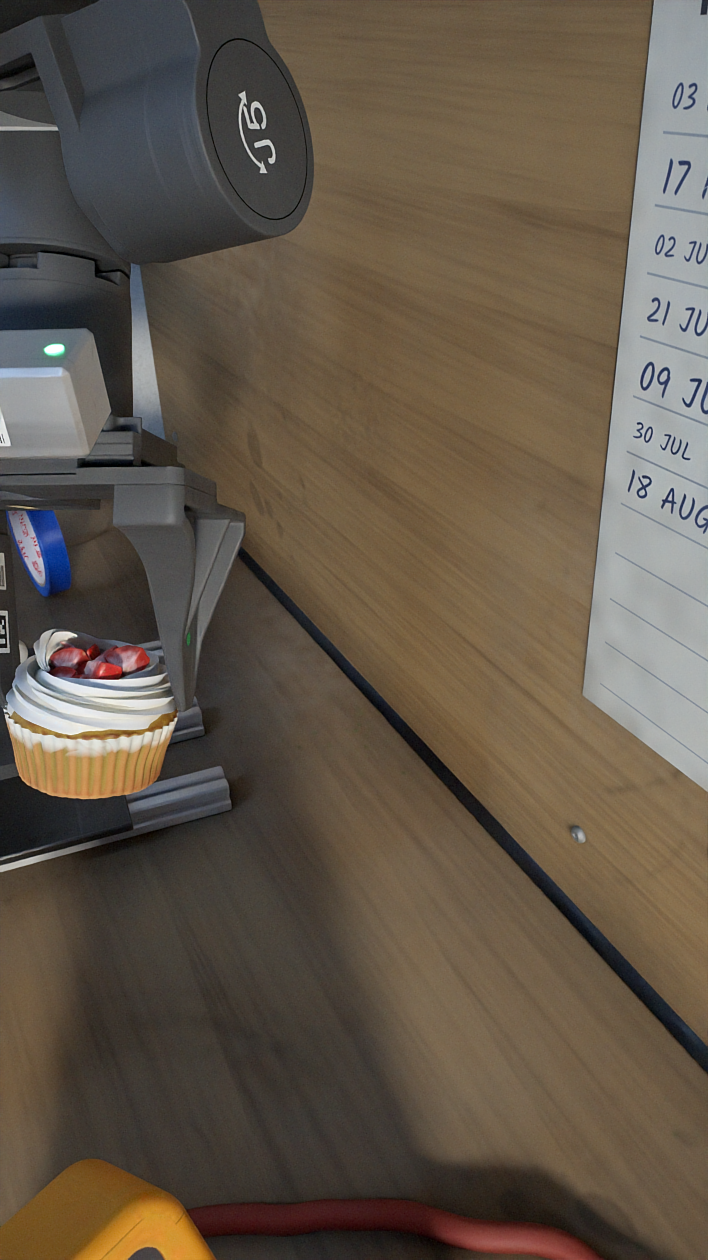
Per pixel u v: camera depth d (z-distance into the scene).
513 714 0.504
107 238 0.300
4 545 0.385
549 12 0.339
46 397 0.235
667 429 0.346
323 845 0.547
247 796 0.582
